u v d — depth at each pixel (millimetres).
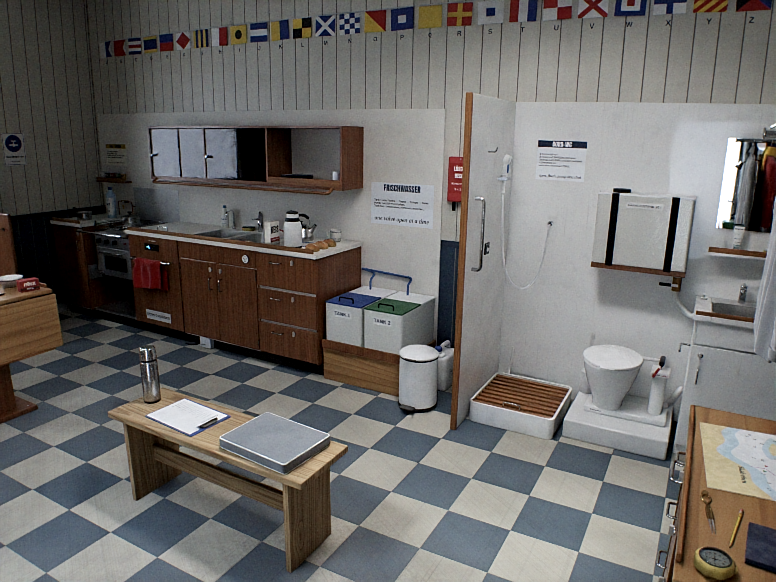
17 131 4897
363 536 2487
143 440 2672
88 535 2429
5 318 3253
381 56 3973
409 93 3936
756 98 2994
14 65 4784
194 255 4428
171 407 2640
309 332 4047
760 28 2913
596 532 2527
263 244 4052
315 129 4343
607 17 3253
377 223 4267
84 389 3846
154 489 2769
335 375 4068
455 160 3838
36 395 3733
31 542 2366
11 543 2353
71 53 5215
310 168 4442
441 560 2349
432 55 3799
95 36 5295
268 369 4260
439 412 3644
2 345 3252
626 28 3219
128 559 2300
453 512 2662
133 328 5085
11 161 4885
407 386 3609
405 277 4227
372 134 4124
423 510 2673
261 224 4703
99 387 3883
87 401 3673
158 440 2753
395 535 2498
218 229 4822
